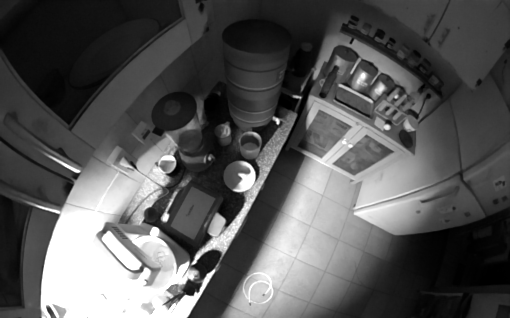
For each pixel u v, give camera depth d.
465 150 0.480
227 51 0.534
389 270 1.393
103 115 0.222
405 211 0.988
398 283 1.322
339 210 1.646
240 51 0.491
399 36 0.692
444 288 0.924
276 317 1.286
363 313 1.240
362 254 1.480
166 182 0.853
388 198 1.107
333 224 1.598
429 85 0.702
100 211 0.628
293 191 1.715
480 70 0.239
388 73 0.950
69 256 0.482
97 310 0.574
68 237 0.471
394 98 0.953
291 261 1.480
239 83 0.622
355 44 0.932
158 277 0.628
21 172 0.110
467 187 0.466
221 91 1.059
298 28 1.052
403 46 0.676
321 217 1.624
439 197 0.663
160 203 0.815
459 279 1.088
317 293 1.362
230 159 0.901
